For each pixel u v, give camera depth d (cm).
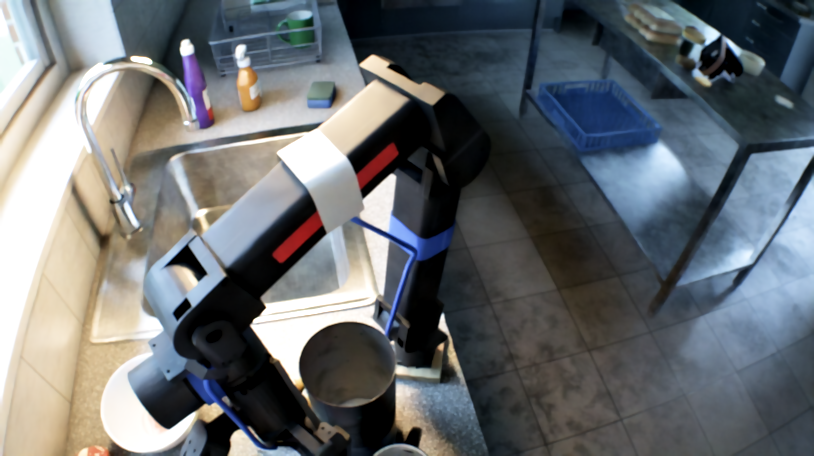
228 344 34.4
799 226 220.1
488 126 272.5
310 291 100.4
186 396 35.7
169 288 32.1
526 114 282.8
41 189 71.5
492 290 192.7
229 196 116.5
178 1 164.1
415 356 65.3
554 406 157.5
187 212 112.4
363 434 51.4
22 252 61.3
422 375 67.3
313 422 40.0
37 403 53.1
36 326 57.5
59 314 65.0
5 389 46.1
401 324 56.6
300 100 120.6
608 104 255.3
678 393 157.8
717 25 306.8
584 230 216.2
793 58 249.0
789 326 174.9
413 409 65.3
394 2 326.4
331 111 116.8
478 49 344.4
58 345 62.7
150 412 34.2
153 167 102.0
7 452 43.1
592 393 160.3
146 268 82.0
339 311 76.7
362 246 85.8
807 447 134.8
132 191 87.9
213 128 112.5
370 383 62.2
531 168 246.7
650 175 214.1
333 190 34.3
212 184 113.0
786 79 262.0
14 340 50.7
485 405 158.6
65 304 67.5
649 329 178.2
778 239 212.9
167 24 148.0
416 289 52.9
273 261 34.5
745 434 143.1
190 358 33.2
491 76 314.9
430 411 65.1
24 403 50.0
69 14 94.3
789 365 161.3
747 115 126.8
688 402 154.9
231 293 32.6
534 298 189.9
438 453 60.8
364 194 37.3
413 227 48.0
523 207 226.3
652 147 230.3
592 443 147.1
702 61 142.2
